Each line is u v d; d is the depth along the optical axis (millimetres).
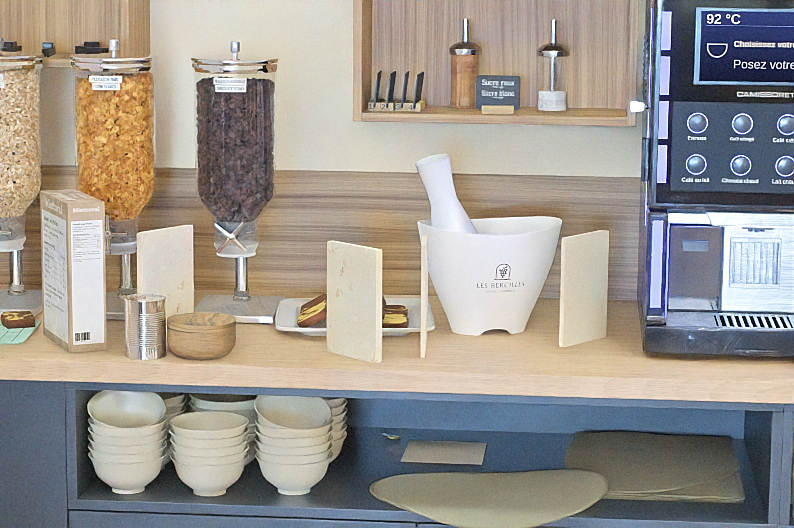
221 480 3791
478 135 4338
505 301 3952
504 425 4316
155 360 3733
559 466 4049
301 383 3693
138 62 4014
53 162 4437
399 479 3931
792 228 3862
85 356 3761
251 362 3723
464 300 3948
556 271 4352
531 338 3956
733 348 3743
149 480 3825
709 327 3752
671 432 4284
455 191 4343
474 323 3968
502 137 4334
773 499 3666
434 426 4331
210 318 3772
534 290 3981
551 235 3957
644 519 3699
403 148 4358
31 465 3790
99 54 4064
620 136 4309
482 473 3978
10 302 4176
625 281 4341
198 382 3711
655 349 3766
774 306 3891
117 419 3889
